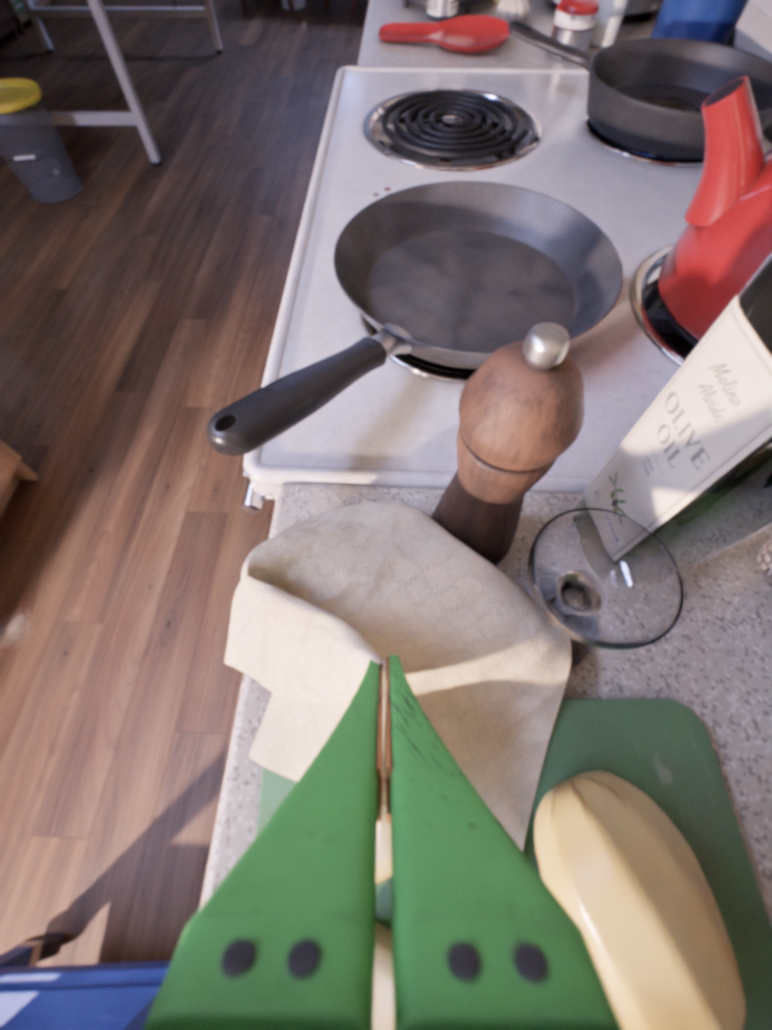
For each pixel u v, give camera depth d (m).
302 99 2.787
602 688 0.248
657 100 0.588
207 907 0.067
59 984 0.697
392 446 0.333
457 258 0.422
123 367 1.645
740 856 0.203
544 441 0.165
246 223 2.108
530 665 0.224
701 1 0.636
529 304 0.389
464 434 0.184
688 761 0.222
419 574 0.215
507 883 0.071
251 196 2.227
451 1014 0.054
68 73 3.012
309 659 0.187
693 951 0.154
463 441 0.195
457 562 0.222
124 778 1.007
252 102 2.770
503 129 0.571
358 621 0.214
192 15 3.008
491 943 0.062
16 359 1.669
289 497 0.310
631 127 0.517
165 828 0.962
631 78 0.611
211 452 1.453
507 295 0.395
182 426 1.507
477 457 0.190
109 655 1.140
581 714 0.232
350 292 0.363
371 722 0.118
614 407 0.350
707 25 0.651
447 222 0.442
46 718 1.069
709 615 0.268
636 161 0.542
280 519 0.302
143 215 2.147
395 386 0.362
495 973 0.058
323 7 3.665
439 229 0.443
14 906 0.900
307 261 0.446
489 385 0.164
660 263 0.445
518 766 0.220
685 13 0.652
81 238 2.055
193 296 1.845
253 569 0.192
